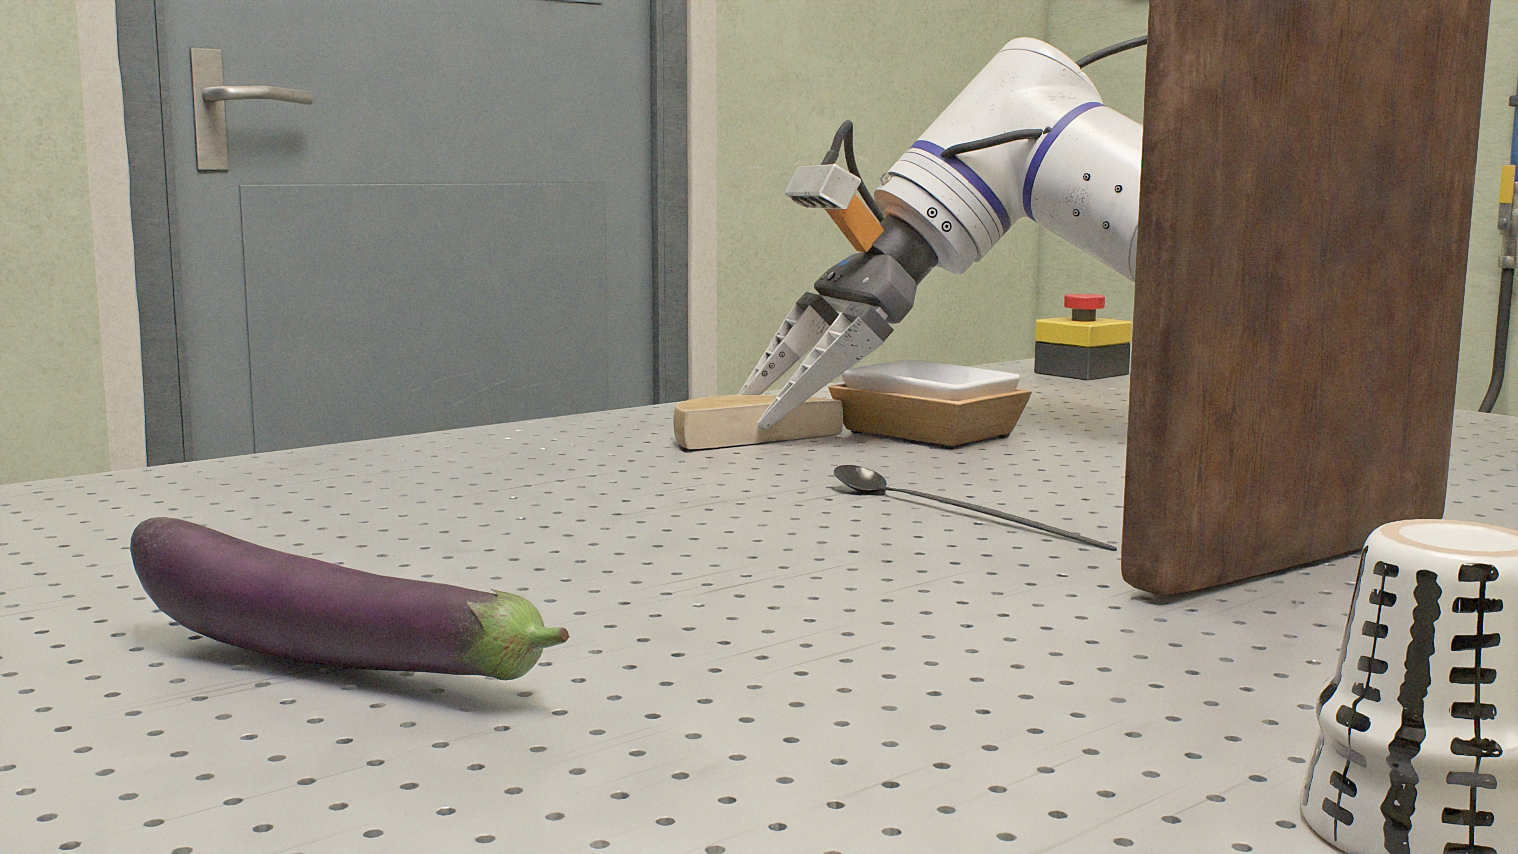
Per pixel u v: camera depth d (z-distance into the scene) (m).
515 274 2.298
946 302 2.869
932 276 2.834
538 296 2.329
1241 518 0.717
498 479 0.969
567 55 2.304
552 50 2.286
